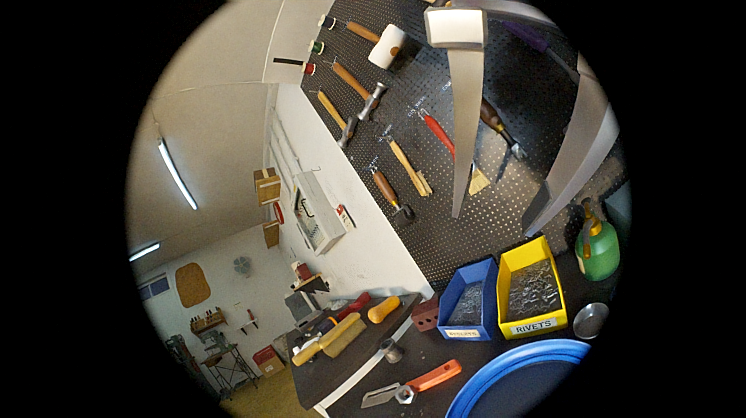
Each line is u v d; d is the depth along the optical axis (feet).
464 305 0.948
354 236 2.508
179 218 4.435
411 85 1.094
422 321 1.081
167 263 5.083
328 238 2.409
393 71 1.139
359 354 1.180
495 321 0.702
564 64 0.325
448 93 0.942
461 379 0.493
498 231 1.005
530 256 0.799
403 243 1.699
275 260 9.768
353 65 1.376
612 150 0.309
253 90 3.364
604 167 0.384
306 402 0.701
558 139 0.575
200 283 6.164
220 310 6.174
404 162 1.315
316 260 4.376
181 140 2.666
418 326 1.094
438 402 0.425
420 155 1.265
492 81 0.722
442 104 1.002
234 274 7.797
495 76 0.695
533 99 0.599
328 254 3.538
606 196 0.404
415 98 1.139
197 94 2.182
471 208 1.109
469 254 1.216
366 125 1.540
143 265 3.258
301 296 6.602
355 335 1.603
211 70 2.009
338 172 2.279
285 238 6.841
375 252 2.263
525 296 0.628
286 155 3.630
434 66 0.922
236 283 7.622
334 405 0.620
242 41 1.979
